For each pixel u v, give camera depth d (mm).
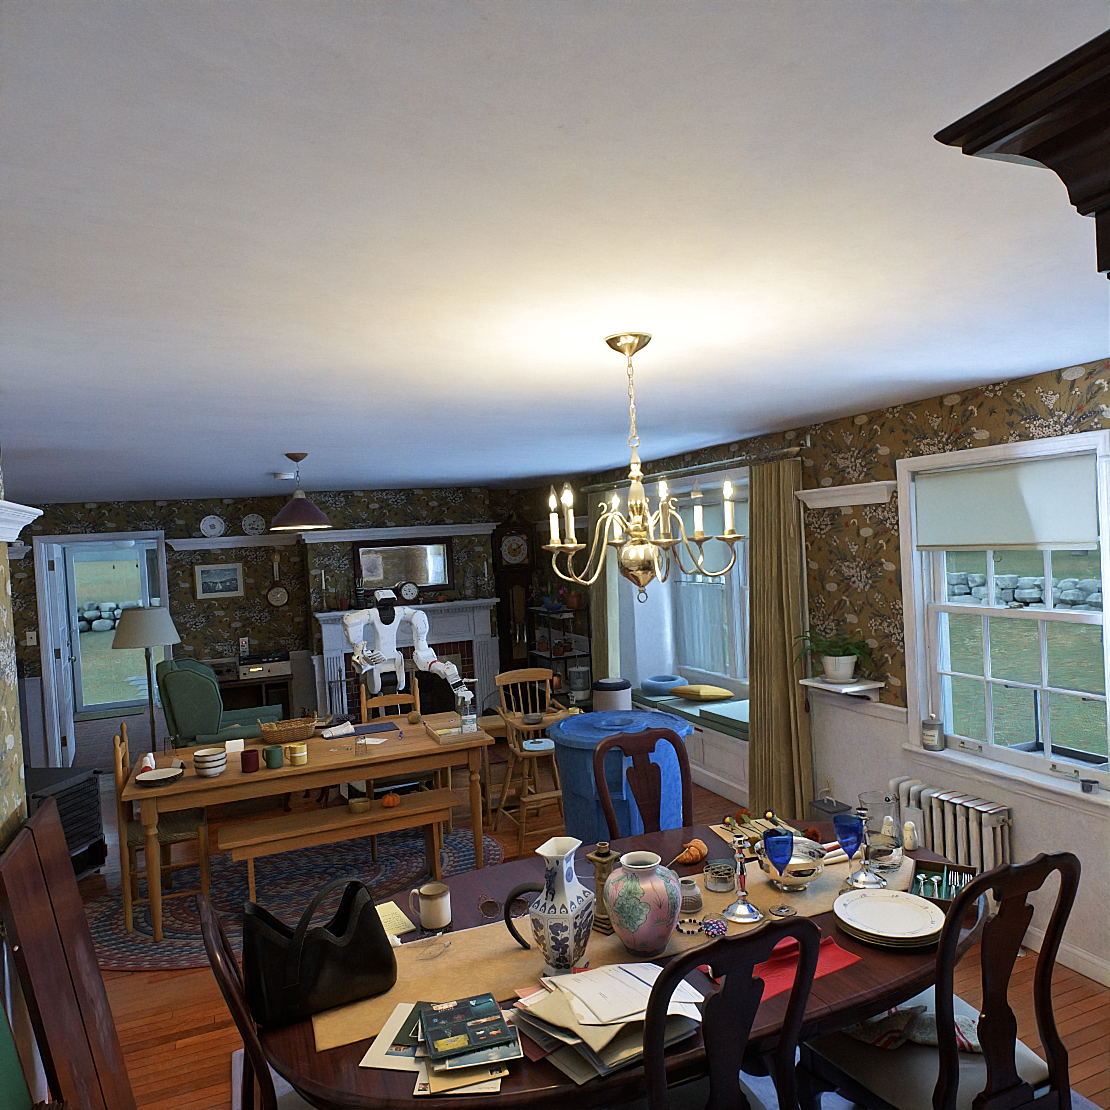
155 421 3112
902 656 3896
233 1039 3021
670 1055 1616
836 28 881
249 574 7404
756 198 1324
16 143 1022
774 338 2318
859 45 914
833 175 1253
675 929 2124
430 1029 1683
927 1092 1858
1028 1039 2763
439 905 2178
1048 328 2389
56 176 1115
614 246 1507
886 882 2308
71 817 4531
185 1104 2676
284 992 1770
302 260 1488
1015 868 1743
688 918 2180
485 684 7670
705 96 1004
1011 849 3404
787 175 1243
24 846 2105
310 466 5058
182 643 7196
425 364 2398
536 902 1910
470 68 916
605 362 2511
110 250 1389
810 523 4452
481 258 1531
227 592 7321
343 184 1188
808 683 4140
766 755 4576
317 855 4790
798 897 2265
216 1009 3228
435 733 4369
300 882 4411
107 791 6410
